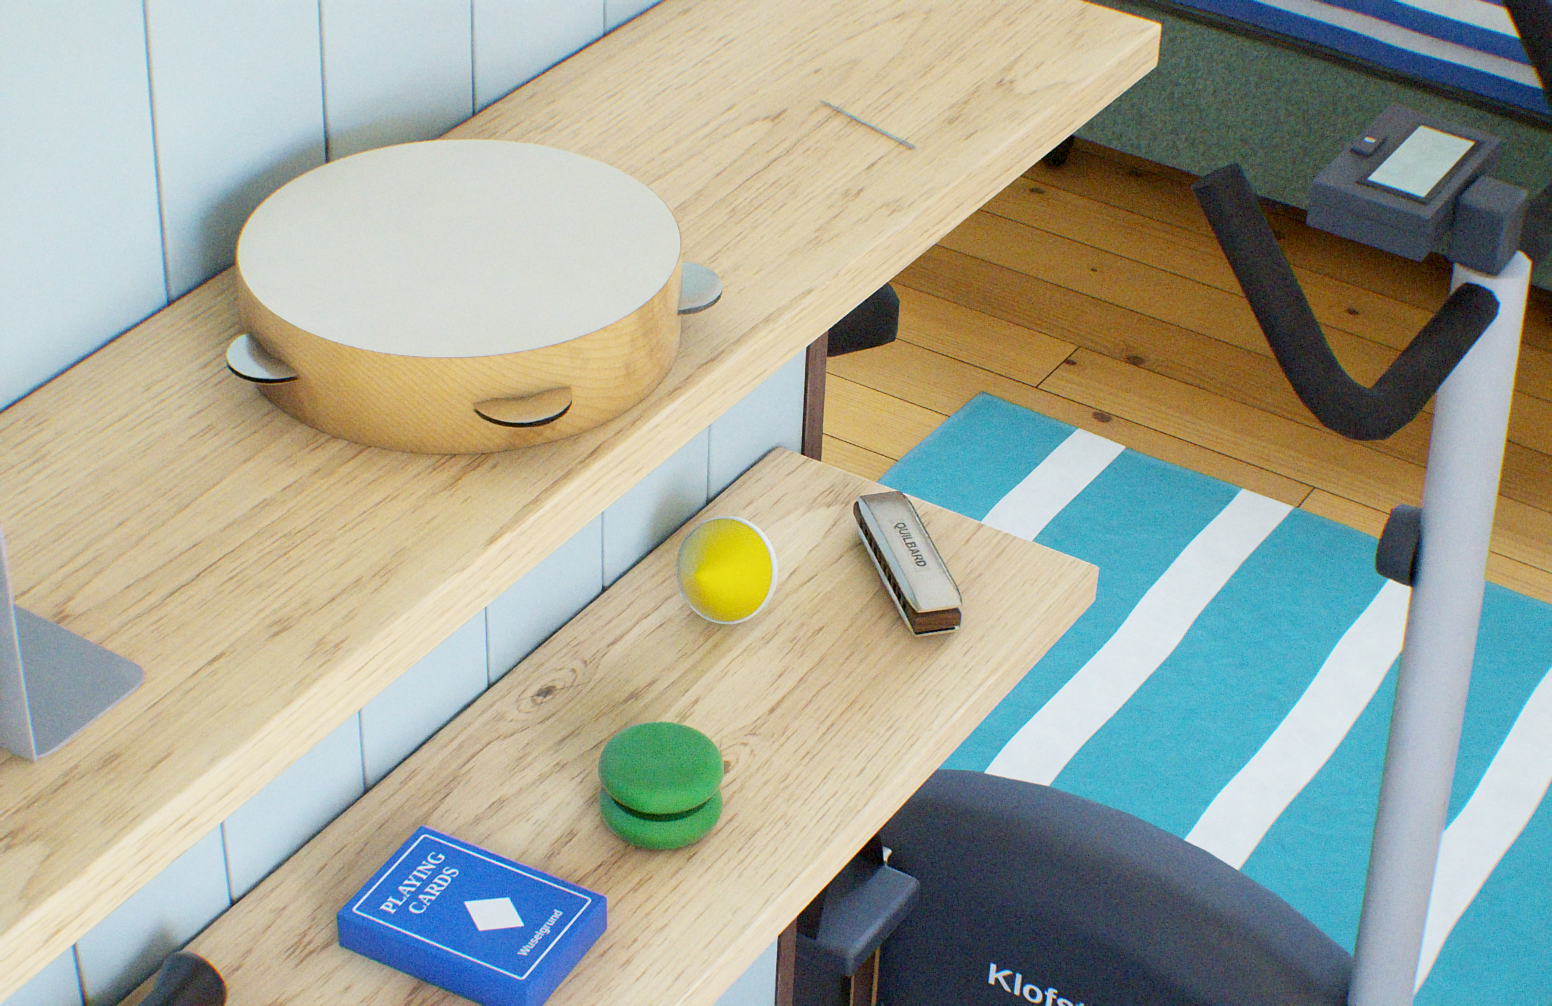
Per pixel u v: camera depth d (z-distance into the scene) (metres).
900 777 1.306
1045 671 3.112
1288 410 3.566
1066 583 1.428
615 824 1.255
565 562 1.374
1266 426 3.534
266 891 1.226
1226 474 3.445
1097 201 3.989
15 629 0.801
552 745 1.314
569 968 1.191
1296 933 2.074
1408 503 3.407
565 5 1.206
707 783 1.245
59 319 0.997
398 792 1.283
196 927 1.205
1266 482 3.434
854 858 2.141
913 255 1.124
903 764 1.311
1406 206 1.658
